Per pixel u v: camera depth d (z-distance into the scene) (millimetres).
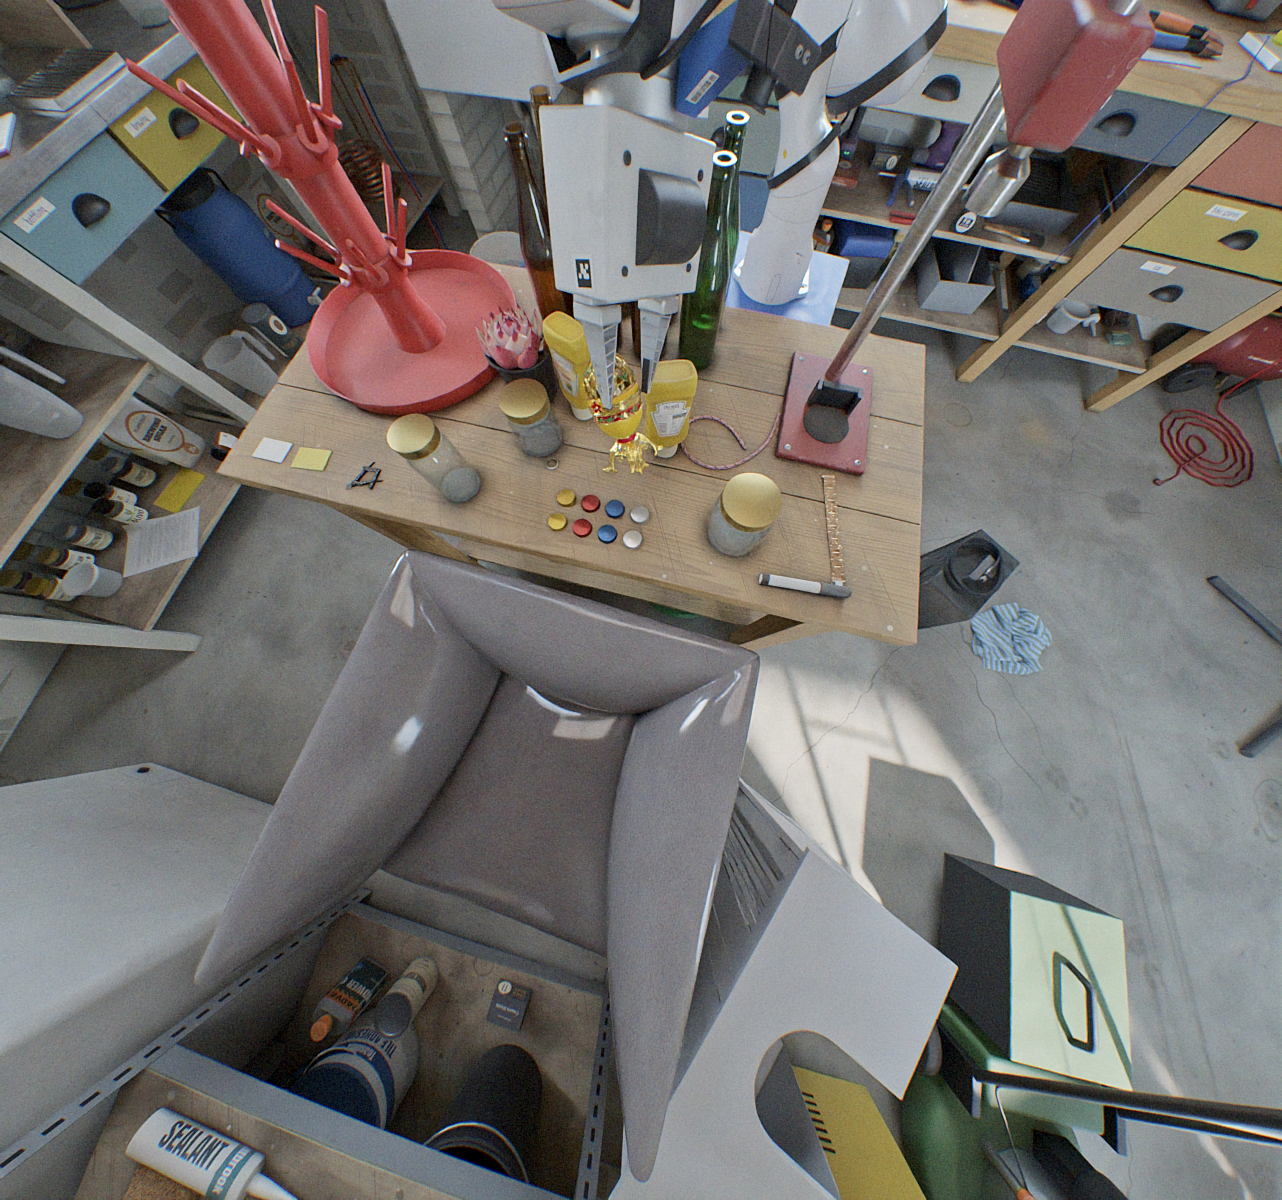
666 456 545
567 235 221
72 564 1094
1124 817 1119
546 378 528
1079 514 1424
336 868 519
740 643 1077
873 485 539
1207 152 852
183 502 1218
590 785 697
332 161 388
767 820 768
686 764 513
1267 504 1449
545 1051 875
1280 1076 933
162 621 1269
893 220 1174
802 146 538
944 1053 841
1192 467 1490
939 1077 858
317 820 490
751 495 422
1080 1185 688
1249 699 1224
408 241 1846
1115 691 1229
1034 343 1391
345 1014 782
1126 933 1031
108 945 567
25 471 880
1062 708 1212
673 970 433
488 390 583
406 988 829
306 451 546
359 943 932
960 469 1476
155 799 941
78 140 748
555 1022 891
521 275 659
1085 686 1233
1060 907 821
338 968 916
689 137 212
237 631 1261
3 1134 430
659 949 448
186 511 1207
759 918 594
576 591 1314
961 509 1423
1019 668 1229
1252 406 1597
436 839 682
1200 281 1079
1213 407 1590
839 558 503
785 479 540
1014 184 263
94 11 887
